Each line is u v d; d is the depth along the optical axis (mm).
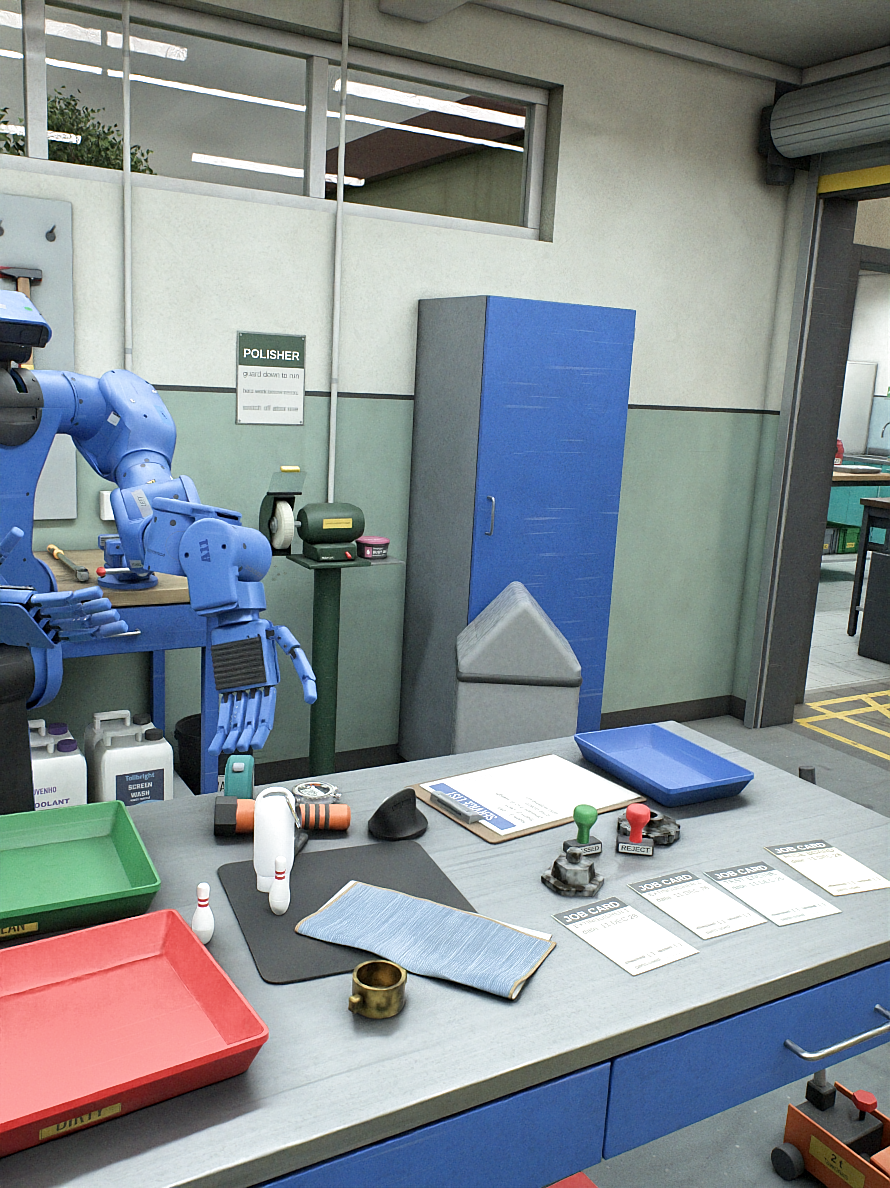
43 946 1091
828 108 3850
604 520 3680
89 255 3099
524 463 3461
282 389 3477
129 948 1138
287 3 3237
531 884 1366
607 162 3941
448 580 3588
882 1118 2028
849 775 4196
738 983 1164
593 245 3985
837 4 3537
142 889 1213
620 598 4411
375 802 1597
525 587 3566
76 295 3103
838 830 1587
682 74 4030
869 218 4696
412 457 3764
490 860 1427
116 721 3074
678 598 4579
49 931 1188
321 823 1473
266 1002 1082
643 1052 1094
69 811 1415
